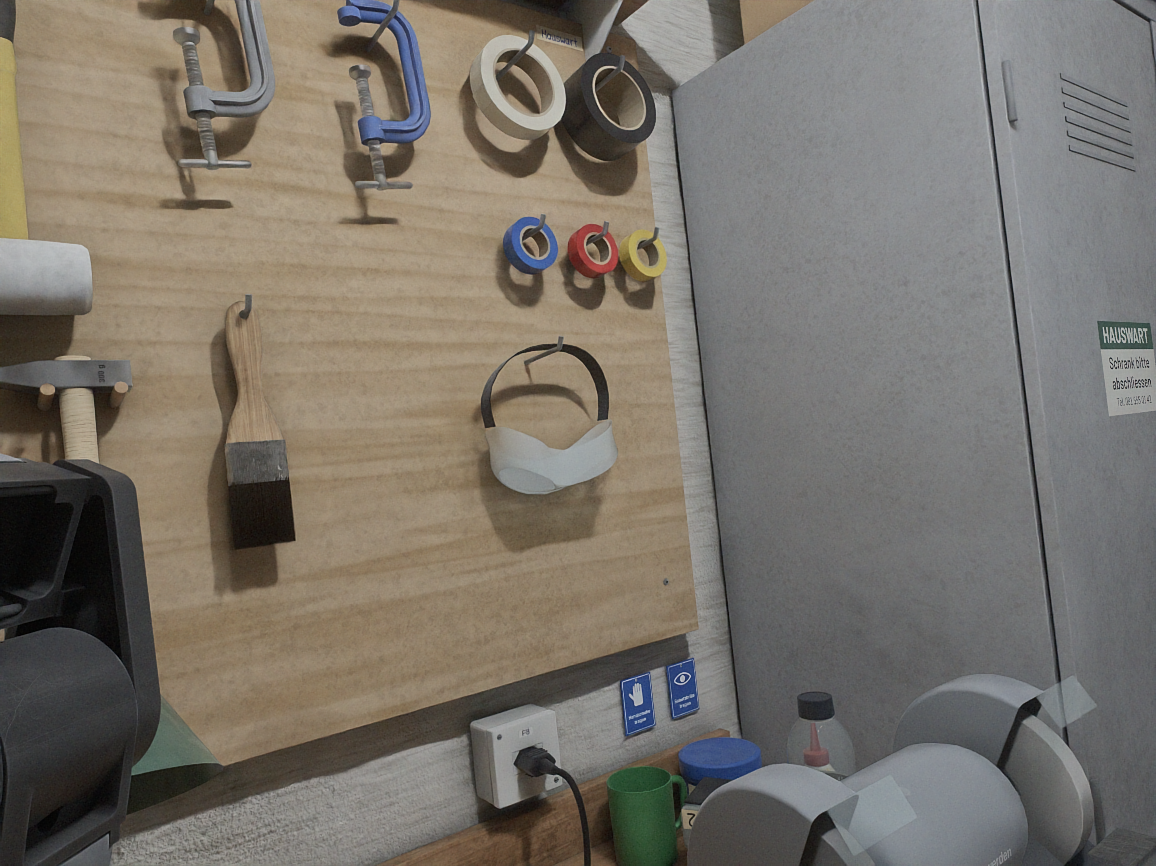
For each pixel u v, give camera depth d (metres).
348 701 0.790
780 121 1.021
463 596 0.873
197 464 0.729
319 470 0.793
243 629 0.740
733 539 1.133
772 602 1.083
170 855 0.727
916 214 0.883
